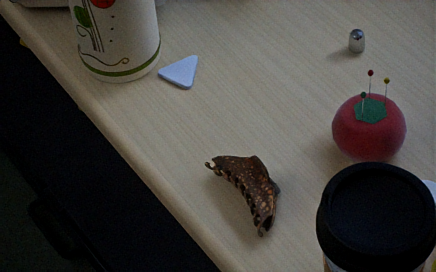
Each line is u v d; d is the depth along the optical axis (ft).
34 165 6.669
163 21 3.706
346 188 2.604
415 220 2.531
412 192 2.582
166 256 6.181
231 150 3.330
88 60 3.504
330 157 3.286
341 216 2.554
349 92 3.445
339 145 3.223
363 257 2.469
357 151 3.184
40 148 6.751
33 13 3.780
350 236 2.516
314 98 3.440
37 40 3.702
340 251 2.501
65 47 3.661
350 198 2.585
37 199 6.810
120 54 3.435
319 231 2.567
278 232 3.128
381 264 2.475
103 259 6.227
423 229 2.495
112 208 6.421
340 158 3.281
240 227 3.148
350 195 2.590
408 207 2.556
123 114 3.453
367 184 2.607
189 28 3.676
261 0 3.738
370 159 3.196
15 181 7.105
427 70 3.482
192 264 6.135
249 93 3.472
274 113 3.412
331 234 2.497
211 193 3.233
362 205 2.569
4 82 7.132
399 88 3.442
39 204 6.804
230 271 3.080
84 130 6.819
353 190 2.599
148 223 6.335
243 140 3.352
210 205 3.205
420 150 3.279
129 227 6.326
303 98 3.443
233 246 3.108
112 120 3.442
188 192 3.241
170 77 3.517
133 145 3.372
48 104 6.979
